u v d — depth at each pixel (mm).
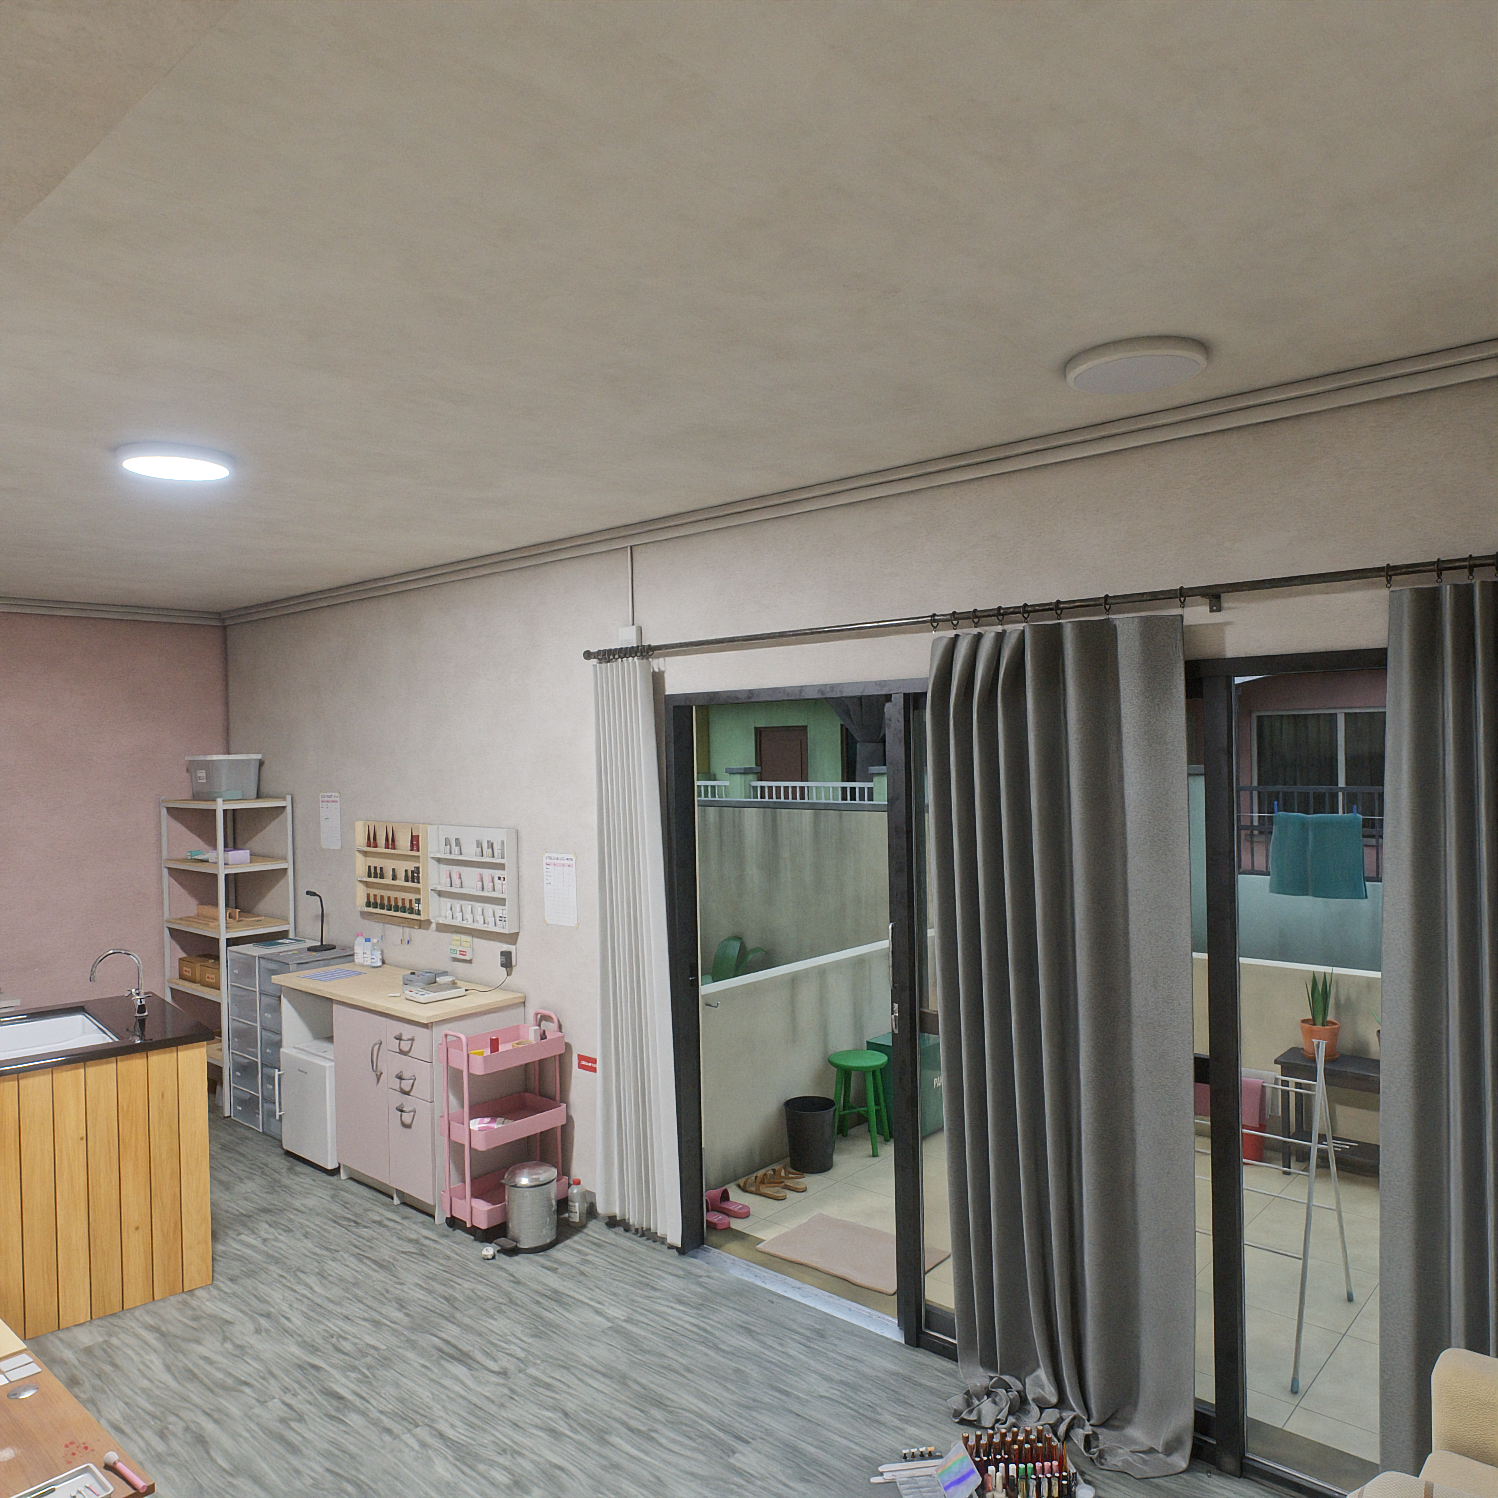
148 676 6413
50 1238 3749
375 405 2748
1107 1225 3066
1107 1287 3071
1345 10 1321
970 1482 2785
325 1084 5045
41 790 6007
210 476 3270
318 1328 3736
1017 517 3262
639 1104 4323
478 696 5043
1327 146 1627
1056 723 3125
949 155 1630
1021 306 2204
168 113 1482
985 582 3336
